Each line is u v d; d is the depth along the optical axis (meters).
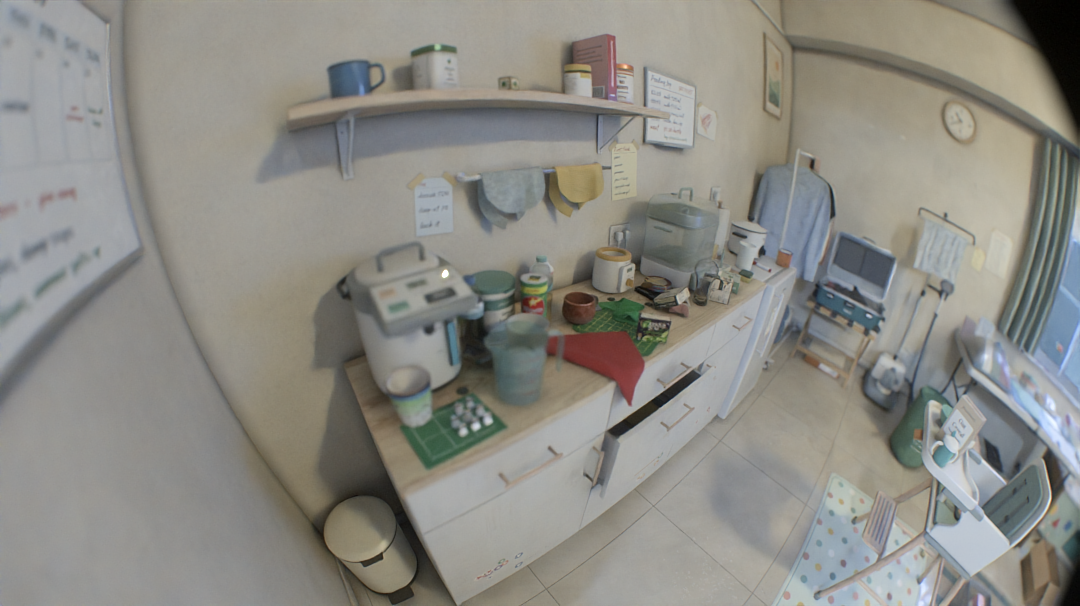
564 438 0.789
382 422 0.714
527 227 1.039
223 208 0.581
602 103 0.730
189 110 0.435
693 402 1.081
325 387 0.919
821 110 1.529
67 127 0.165
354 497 1.075
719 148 1.404
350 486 1.132
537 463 0.777
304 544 0.887
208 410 0.617
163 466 0.359
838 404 1.649
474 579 0.943
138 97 0.346
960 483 0.344
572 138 0.965
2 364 0.092
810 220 1.505
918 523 0.788
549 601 1.061
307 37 0.492
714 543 1.146
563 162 0.992
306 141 0.616
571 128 0.945
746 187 1.736
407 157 0.757
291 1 0.423
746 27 1.105
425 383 0.709
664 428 1.017
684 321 0.995
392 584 1.048
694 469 1.479
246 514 0.594
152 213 0.485
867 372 1.756
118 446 0.265
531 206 0.904
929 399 1.055
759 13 1.102
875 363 1.648
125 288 0.368
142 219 0.450
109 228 0.311
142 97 0.353
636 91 0.992
